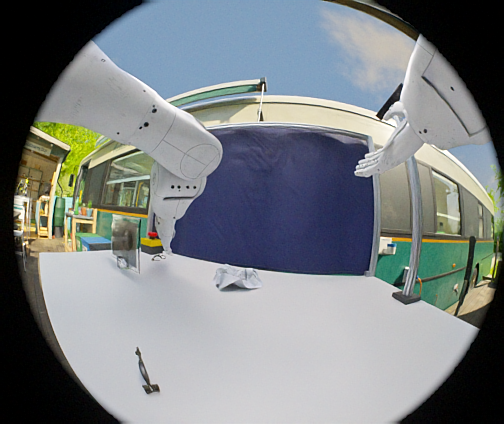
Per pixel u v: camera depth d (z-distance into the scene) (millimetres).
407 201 891
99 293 133
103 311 103
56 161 1305
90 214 1270
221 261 528
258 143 550
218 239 538
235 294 286
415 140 89
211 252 544
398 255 879
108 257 296
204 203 560
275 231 523
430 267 785
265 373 94
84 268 171
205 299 243
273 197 534
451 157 745
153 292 216
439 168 808
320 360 108
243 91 1056
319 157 504
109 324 89
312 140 512
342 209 492
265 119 1115
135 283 223
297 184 513
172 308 186
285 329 176
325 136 509
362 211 476
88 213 1232
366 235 466
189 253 542
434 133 57
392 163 139
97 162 1558
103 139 1447
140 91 89
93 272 180
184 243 553
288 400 58
